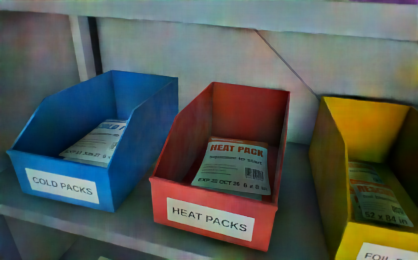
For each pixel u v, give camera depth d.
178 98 0.821
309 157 0.708
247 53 0.712
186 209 0.447
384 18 0.231
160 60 0.782
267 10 0.252
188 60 0.761
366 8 0.232
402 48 0.618
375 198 0.508
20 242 0.749
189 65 0.767
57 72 0.785
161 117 0.661
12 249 0.618
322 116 0.620
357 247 0.389
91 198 0.495
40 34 0.710
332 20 0.242
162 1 0.272
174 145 0.513
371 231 0.372
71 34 0.815
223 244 0.449
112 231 0.462
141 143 0.571
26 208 0.500
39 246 0.819
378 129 0.661
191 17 0.272
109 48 0.806
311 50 0.669
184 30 0.727
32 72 0.704
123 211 0.506
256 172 0.530
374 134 0.668
